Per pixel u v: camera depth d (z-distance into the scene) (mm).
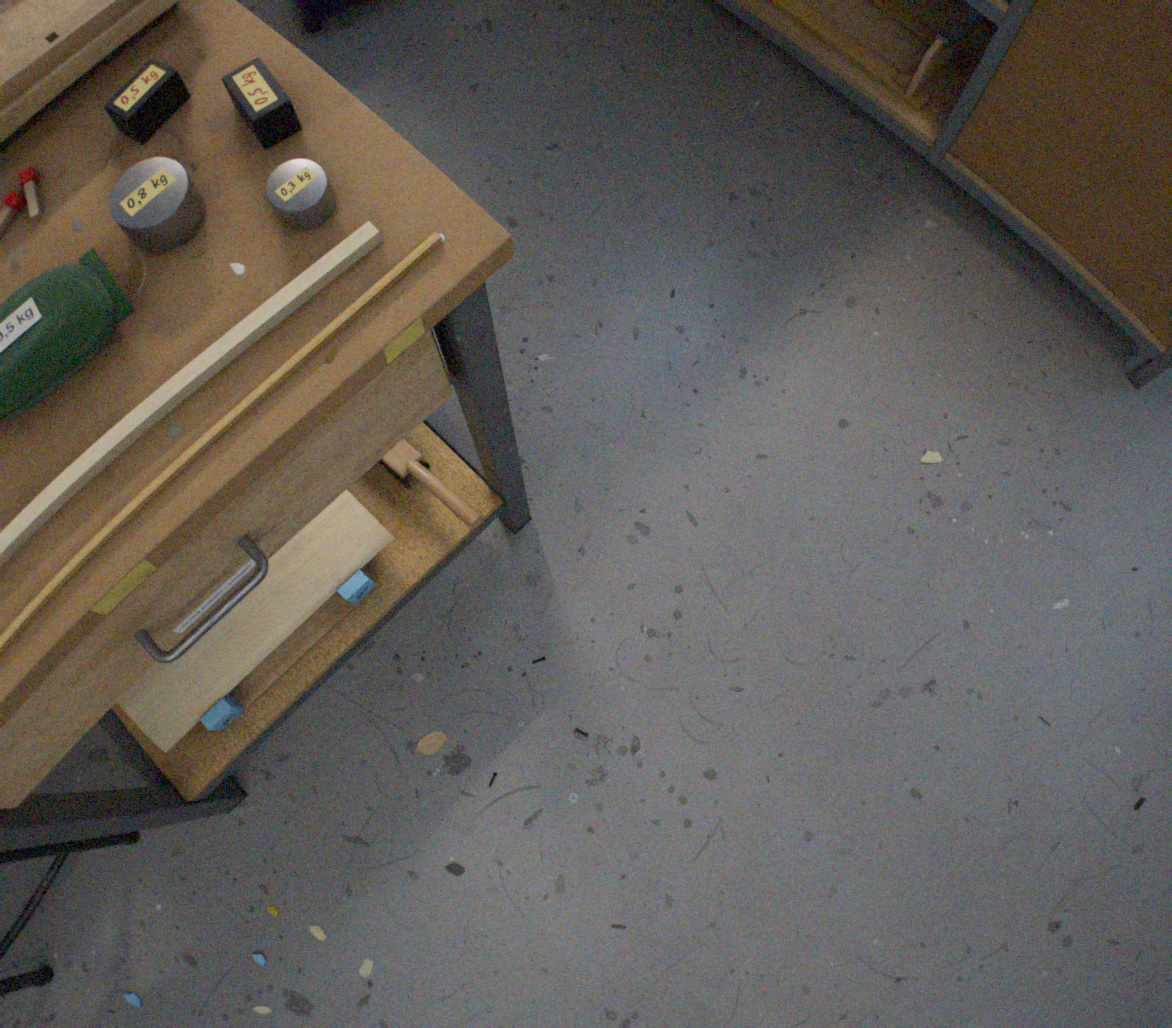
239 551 687
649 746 1306
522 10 1696
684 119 1627
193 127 615
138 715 1029
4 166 608
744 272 1537
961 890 1253
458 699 1321
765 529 1405
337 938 1222
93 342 542
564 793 1285
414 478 1192
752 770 1300
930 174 1605
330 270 570
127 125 587
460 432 1231
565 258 1539
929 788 1296
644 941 1230
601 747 1305
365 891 1242
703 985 1213
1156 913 1234
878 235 1564
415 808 1276
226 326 569
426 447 1205
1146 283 1304
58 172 605
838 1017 1199
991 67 1239
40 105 594
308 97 623
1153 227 1209
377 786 1283
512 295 1516
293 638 1122
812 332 1507
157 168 565
